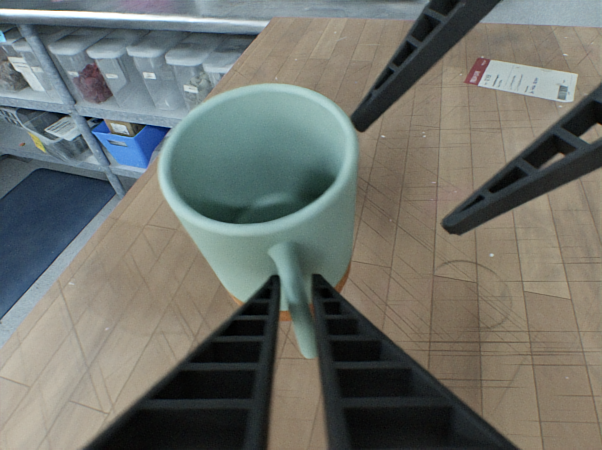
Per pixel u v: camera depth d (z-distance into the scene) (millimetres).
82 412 263
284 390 264
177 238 369
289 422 249
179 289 328
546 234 338
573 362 261
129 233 379
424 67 176
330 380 84
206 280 332
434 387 81
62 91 1293
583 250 323
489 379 258
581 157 110
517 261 321
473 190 383
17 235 1670
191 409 75
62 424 259
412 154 429
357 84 548
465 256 329
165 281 335
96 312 318
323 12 799
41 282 1502
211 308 313
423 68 176
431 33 167
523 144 427
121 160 1525
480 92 509
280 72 592
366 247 344
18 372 287
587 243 328
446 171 406
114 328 307
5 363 293
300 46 653
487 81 527
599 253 320
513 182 129
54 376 283
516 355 267
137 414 74
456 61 574
